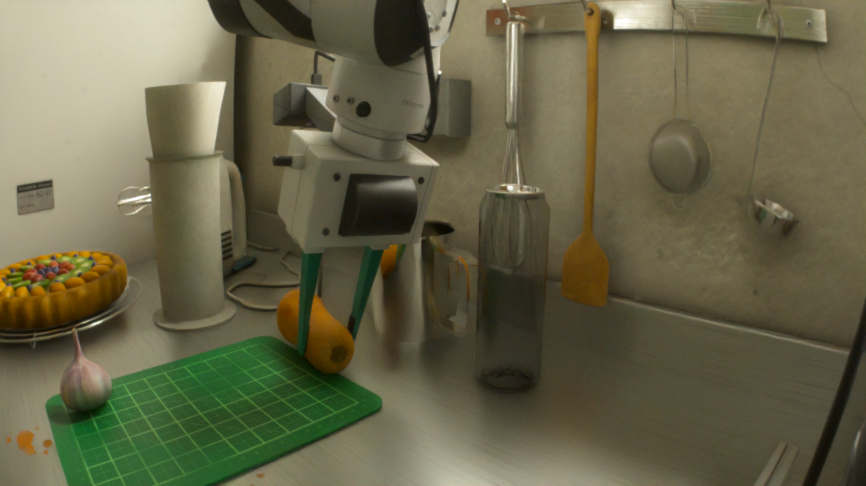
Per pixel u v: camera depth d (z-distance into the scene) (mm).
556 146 618
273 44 988
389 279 598
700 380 510
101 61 792
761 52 441
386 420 447
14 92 651
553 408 471
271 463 371
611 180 578
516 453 402
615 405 471
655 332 541
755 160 434
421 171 470
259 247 1013
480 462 391
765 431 400
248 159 1104
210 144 604
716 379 498
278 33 331
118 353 517
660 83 522
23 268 590
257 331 620
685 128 473
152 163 575
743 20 437
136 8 826
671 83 513
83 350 509
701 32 473
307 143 419
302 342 501
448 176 735
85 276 583
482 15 657
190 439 380
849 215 402
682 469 366
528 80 630
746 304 488
